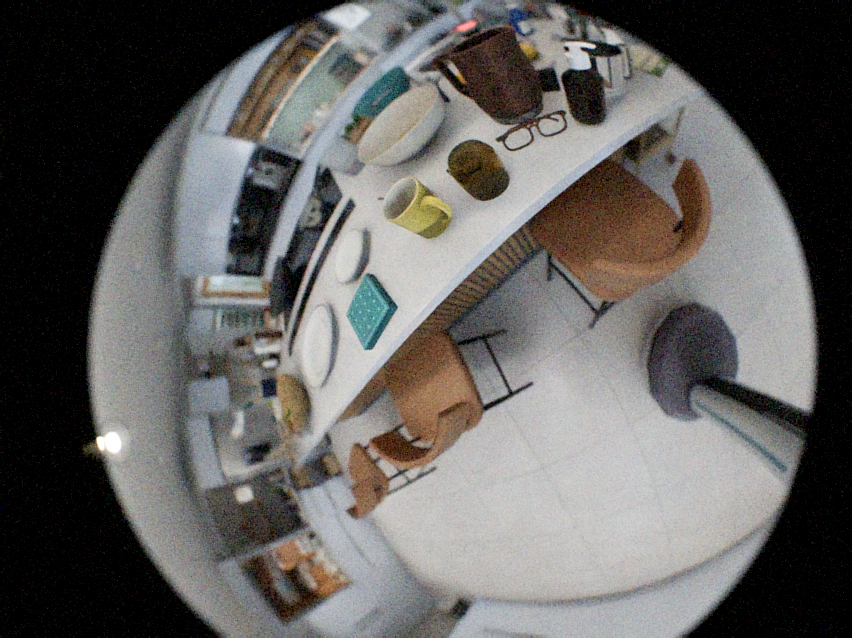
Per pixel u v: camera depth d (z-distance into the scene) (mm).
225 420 1652
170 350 1218
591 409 972
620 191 331
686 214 195
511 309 1188
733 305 427
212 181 693
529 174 238
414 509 1859
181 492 667
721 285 465
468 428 651
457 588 1690
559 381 1067
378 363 467
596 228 393
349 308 468
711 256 475
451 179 312
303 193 1620
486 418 1332
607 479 903
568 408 1044
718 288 482
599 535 886
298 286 759
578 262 434
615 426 893
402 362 784
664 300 703
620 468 863
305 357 685
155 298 711
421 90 229
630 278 257
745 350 389
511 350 1210
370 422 2072
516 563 1239
